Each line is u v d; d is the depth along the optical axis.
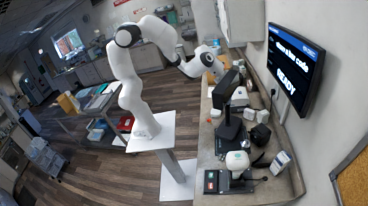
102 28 3.884
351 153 0.189
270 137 0.743
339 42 0.217
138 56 3.879
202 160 0.751
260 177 0.594
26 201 1.428
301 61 0.353
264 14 0.684
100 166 1.945
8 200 1.057
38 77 5.177
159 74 3.927
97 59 4.007
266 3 0.614
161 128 0.991
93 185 1.695
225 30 0.901
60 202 1.485
